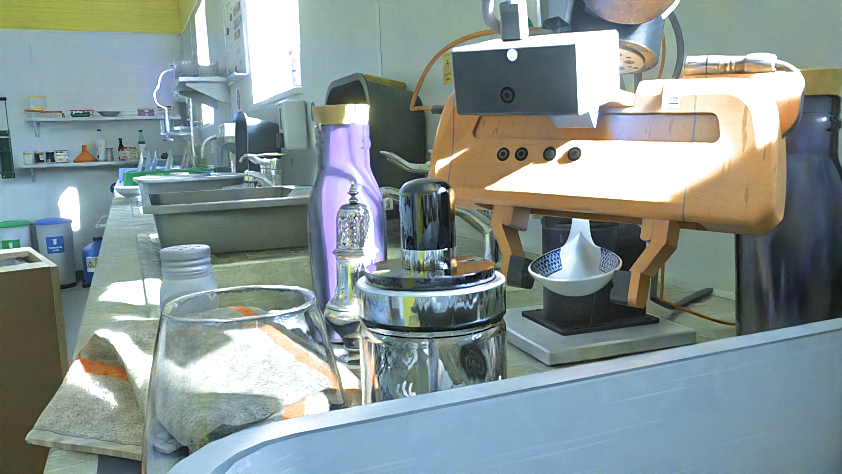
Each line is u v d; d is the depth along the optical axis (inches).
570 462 8.80
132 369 17.52
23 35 227.41
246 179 91.58
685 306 27.51
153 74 244.29
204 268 22.12
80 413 17.41
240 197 62.29
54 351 68.25
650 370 9.38
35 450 67.96
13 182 230.69
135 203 99.02
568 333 22.25
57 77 232.58
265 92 126.48
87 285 228.86
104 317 29.51
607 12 14.09
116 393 17.95
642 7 13.53
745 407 10.06
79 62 234.71
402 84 58.33
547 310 23.67
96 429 16.84
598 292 22.76
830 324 11.34
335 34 76.50
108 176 241.98
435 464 8.04
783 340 10.58
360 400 17.68
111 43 237.97
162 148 248.04
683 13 29.85
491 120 16.52
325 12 79.30
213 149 177.00
